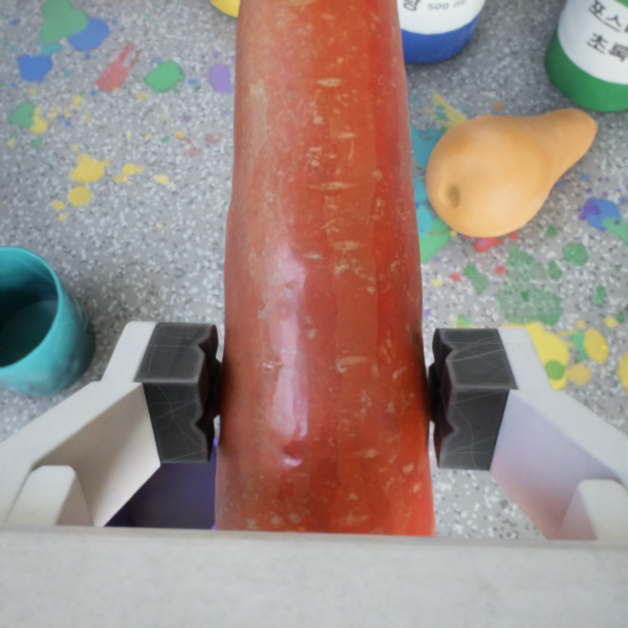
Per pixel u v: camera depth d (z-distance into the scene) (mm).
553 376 348
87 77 432
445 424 98
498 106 412
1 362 358
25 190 402
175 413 95
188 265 379
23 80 433
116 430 89
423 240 380
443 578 56
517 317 361
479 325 360
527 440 88
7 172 407
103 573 57
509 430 92
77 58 438
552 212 384
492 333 100
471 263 374
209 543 60
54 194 400
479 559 58
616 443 79
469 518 324
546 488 88
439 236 380
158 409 95
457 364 94
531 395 88
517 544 60
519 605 54
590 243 376
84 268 381
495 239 378
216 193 396
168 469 334
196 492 329
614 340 354
